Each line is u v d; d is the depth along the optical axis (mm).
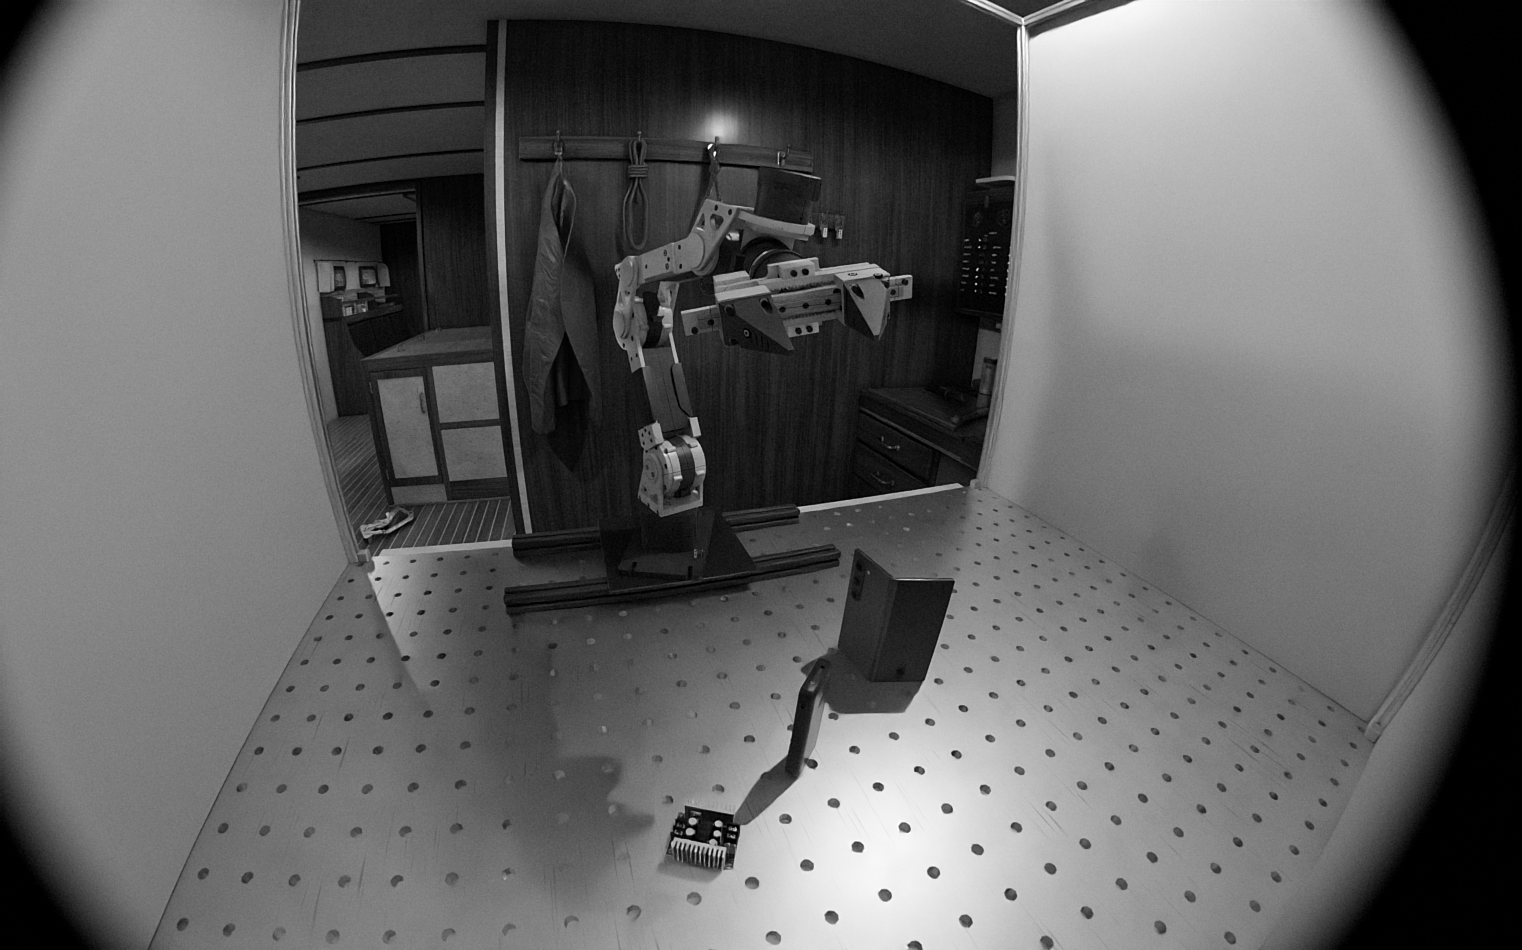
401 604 667
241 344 481
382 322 4885
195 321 391
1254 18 374
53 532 206
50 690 176
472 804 386
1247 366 524
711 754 468
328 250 3968
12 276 167
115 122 236
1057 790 385
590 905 309
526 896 309
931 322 1880
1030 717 482
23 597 171
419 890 295
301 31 945
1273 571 490
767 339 357
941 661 589
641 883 331
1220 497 579
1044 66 761
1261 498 513
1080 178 758
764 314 367
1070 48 692
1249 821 286
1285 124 391
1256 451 520
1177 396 645
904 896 312
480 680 545
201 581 378
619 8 1156
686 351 1662
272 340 554
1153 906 249
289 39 467
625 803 407
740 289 395
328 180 2711
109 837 182
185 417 377
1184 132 542
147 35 241
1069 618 645
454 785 402
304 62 1124
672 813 400
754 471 1883
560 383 1456
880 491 1805
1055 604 681
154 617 302
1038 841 338
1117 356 753
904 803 400
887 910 302
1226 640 539
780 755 466
